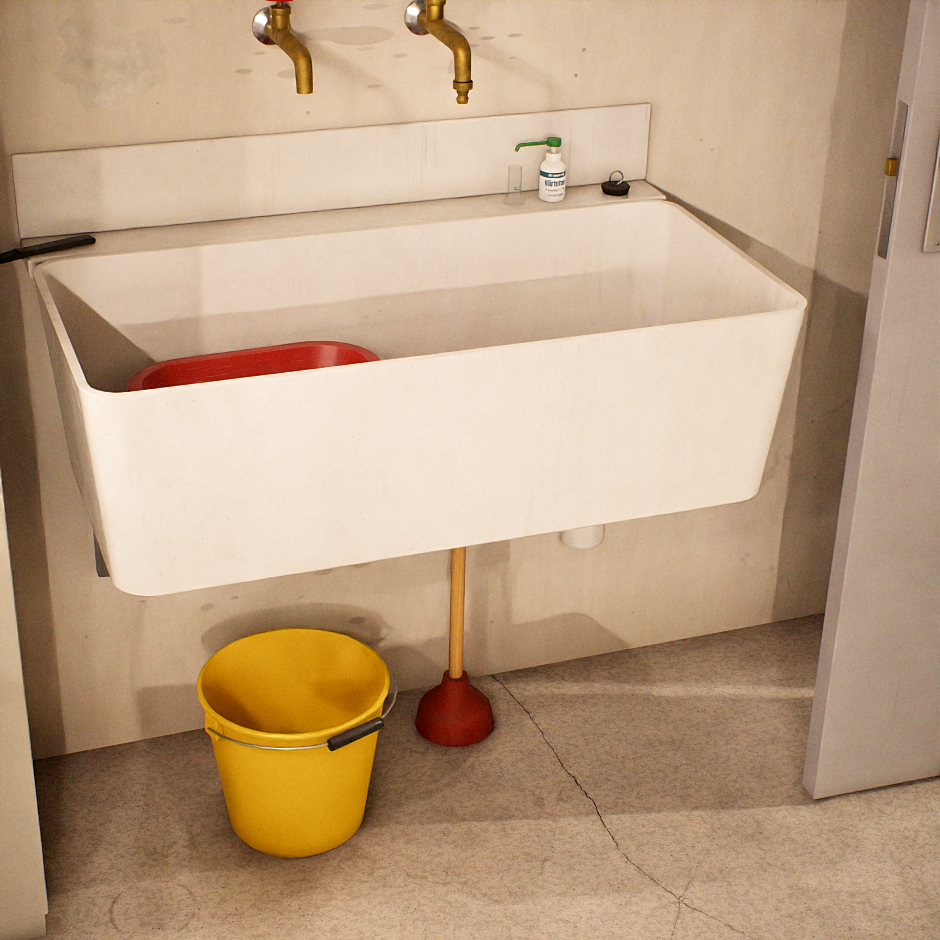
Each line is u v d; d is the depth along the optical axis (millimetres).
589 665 3155
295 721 2822
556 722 3002
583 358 2238
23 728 2312
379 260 2572
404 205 2642
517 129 2659
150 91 2457
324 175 2586
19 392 2588
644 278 2728
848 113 2859
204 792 2815
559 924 2570
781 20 2742
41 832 2722
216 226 2544
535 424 2267
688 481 2406
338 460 2193
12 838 2383
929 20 2252
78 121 2442
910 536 2633
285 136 2540
